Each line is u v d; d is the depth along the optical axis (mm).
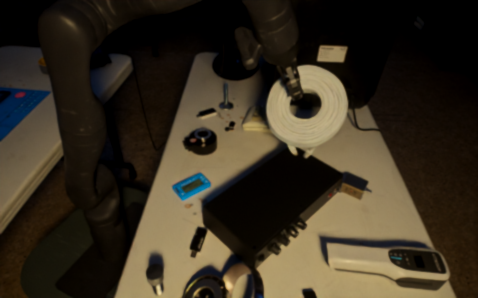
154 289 589
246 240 605
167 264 649
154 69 2611
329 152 922
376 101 2327
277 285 622
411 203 787
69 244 1046
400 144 1963
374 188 821
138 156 1820
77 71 549
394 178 850
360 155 916
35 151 892
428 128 2096
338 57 947
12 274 1277
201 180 806
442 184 1718
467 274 1329
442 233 1482
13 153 884
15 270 1290
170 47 2938
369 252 614
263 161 886
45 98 1095
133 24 3024
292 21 540
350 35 905
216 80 1224
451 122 2155
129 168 1645
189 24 3378
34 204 1545
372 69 965
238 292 610
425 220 1536
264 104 1106
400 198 798
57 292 927
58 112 625
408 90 2457
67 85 569
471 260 1378
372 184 832
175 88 2398
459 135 2049
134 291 607
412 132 2058
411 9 3261
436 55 2863
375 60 947
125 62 1311
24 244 1381
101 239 922
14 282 1252
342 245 625
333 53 940
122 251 987
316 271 647
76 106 603
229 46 1033
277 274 639
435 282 591
